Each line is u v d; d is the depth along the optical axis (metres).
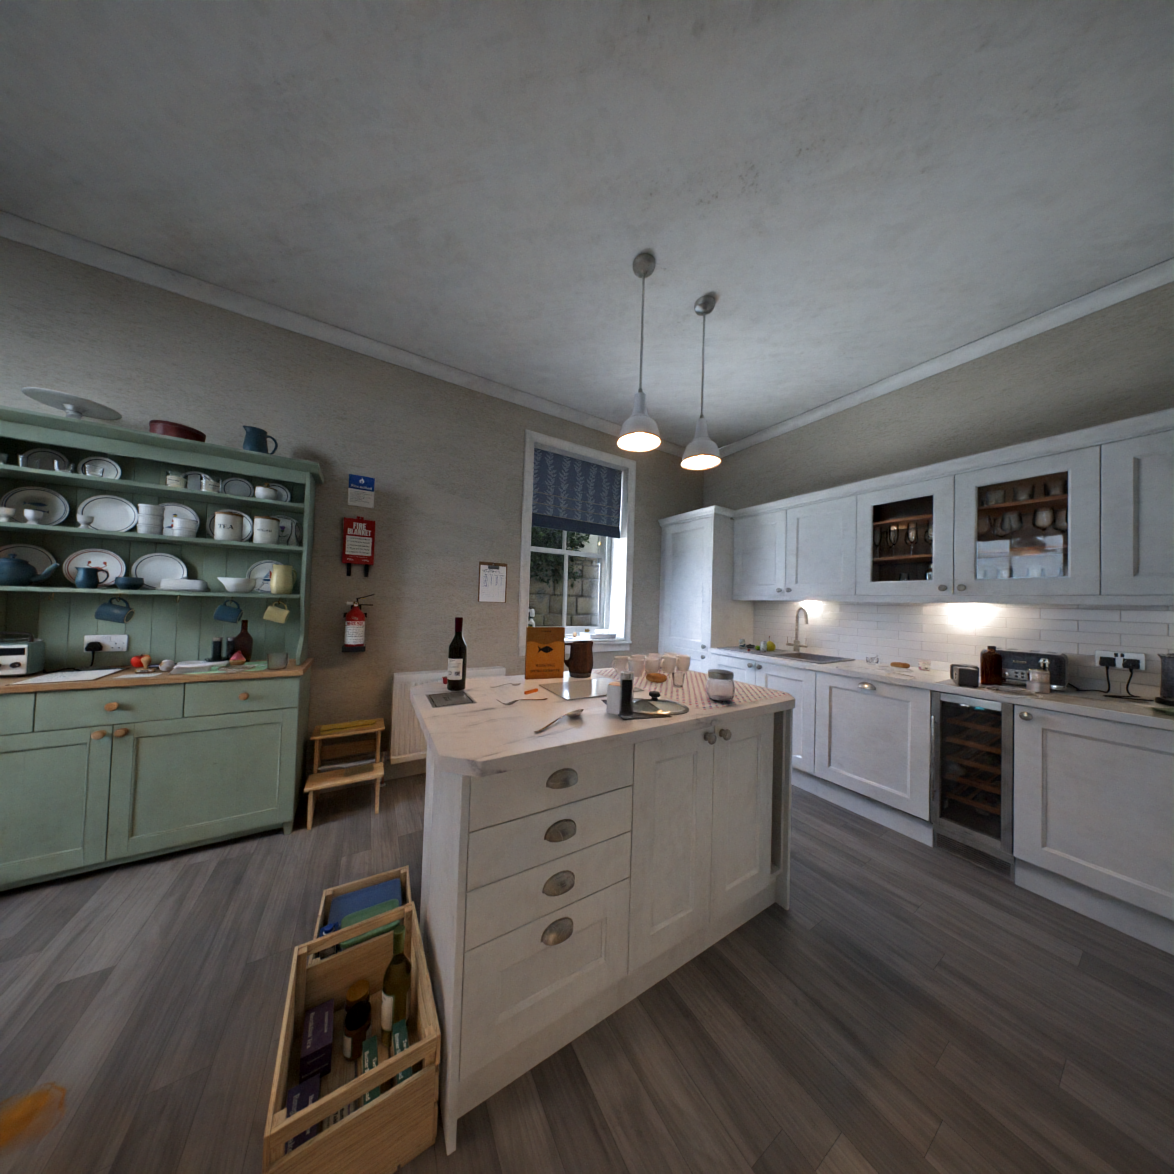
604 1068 1.006
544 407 3.173
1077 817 1.577
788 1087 0.979
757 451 3.661
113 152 1.446
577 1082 0.975
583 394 3.025
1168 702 1.619
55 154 1.459
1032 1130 0.911
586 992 1.034
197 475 2.039
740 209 1.580
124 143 1.415
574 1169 0.825
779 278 1.905
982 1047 1.083
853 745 2.307
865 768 2.248
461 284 2.003
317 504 2.358
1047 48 1.106
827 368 2.602
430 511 2.711
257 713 1.860
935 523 2.223
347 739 2.440
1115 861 1.494
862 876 1.765
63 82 1.249
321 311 2.226
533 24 1.091
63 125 1.366
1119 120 1.260
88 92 1.272
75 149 1.440
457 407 2.813
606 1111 0.921
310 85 1.237
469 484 2.859
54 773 1.531
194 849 1.805
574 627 3.674
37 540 1.761
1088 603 1.741
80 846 1.567
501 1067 0.957
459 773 0.864
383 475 2.553
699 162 1.417
